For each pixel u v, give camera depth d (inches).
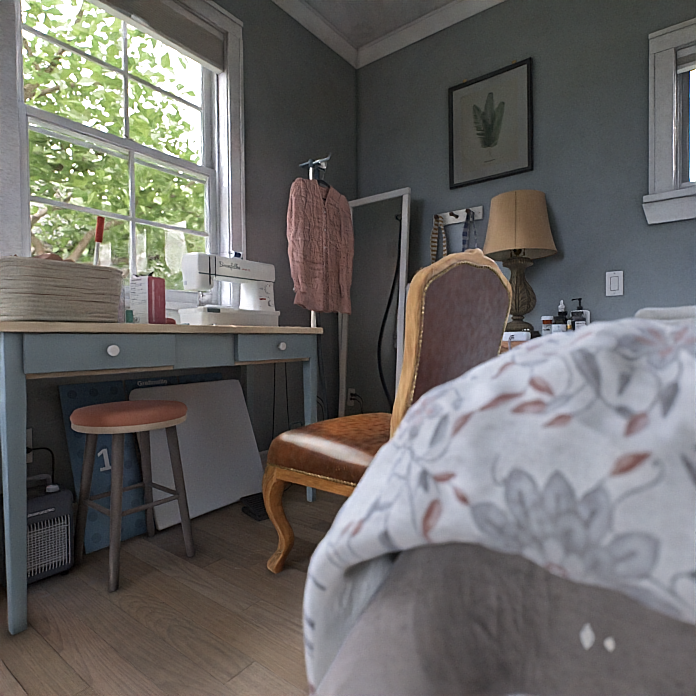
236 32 85.87
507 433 13.37
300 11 99.25
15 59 58.14
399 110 110.47
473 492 12.96
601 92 84.08
